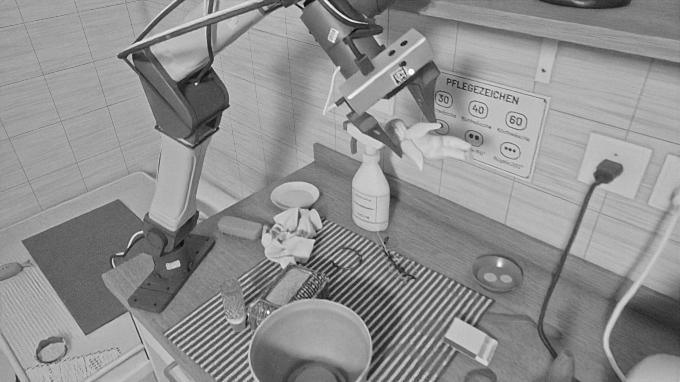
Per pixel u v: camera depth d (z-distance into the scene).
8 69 1.320
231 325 0.766
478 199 0.935
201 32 0.563
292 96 1.202
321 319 0.698
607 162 0.714
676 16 0.493
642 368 0.465
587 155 0.742
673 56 0.433
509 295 0.830
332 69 1.062
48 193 1.527
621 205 0.745
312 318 0.699
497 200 0.905
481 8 0.539
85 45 1.445
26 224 1.511
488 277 0.860
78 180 1.584
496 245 0.937
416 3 0.594
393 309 0.808
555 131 0.768
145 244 0.813
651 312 0.772
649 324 0.770
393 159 1.050
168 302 0.828
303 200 1.079
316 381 0.677
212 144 1.616
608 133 0.712
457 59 0.835
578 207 0.797
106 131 1.593
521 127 0.803
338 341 0.700
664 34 0.440
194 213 0.819
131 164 1.705
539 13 0.512
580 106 0.724
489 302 0.815
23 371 1.028
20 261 1.470
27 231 1.447
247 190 1.584
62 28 1.382
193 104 0.620
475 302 0.816
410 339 0.755
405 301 0.822
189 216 0.804
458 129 0.893
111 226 1.452
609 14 0.504
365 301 0.824
